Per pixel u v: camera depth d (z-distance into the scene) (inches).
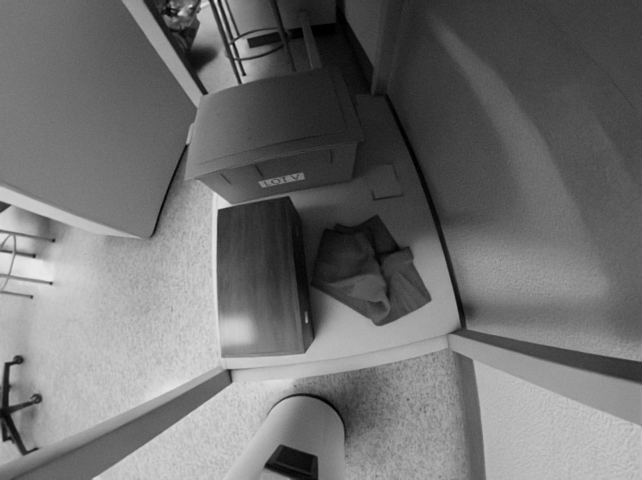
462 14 10.50
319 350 17.40
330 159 16.71
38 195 12.08
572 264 8.41
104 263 28.60
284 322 13.29
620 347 5.62
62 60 10.57
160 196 29.64
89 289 27.45
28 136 10.00
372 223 20.12
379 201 20.74
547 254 10.07
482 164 14.51
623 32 2.33
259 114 15.78
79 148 15.49
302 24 33.28
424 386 22.51
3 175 8.60
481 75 11.53
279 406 20.71
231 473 10.31
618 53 2.75
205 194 30.70
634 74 2.60
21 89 8.09
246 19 34.80
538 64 7.29
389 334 17.50
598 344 6.79
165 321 25.74
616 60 2.89
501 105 10.88
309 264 19.40
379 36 17.66
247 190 19.14
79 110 14.26
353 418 21.92
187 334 25.22
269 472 8.07
